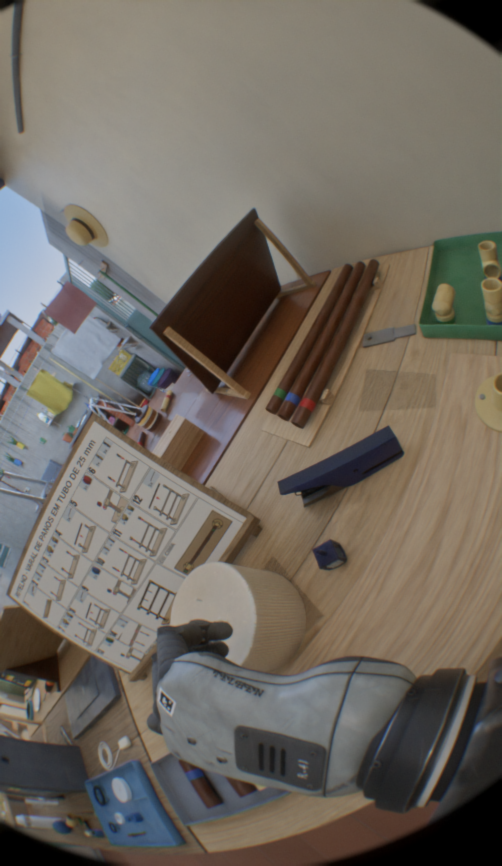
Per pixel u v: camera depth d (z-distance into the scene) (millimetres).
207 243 855
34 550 356
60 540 363
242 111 318
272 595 246
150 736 232
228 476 521
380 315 422
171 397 1055
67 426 4144
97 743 258
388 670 55
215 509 389
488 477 166
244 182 525
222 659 95
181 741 62
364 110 206
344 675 59
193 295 532
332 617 215
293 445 435
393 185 324
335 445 369
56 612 345
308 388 443
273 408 474
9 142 517
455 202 259
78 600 353
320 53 125
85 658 499
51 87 263
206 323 603
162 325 505
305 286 688
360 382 390
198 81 261
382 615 179
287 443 448
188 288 512
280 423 481
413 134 196
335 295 510
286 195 506
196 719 66
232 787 99
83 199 867
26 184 845
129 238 1057
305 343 495
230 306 643
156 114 378
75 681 438
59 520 366
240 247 570
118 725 280
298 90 224
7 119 373
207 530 385
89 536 369
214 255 521
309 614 252
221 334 664
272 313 777
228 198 605
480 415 195
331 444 376
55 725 367
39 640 523
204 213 709
